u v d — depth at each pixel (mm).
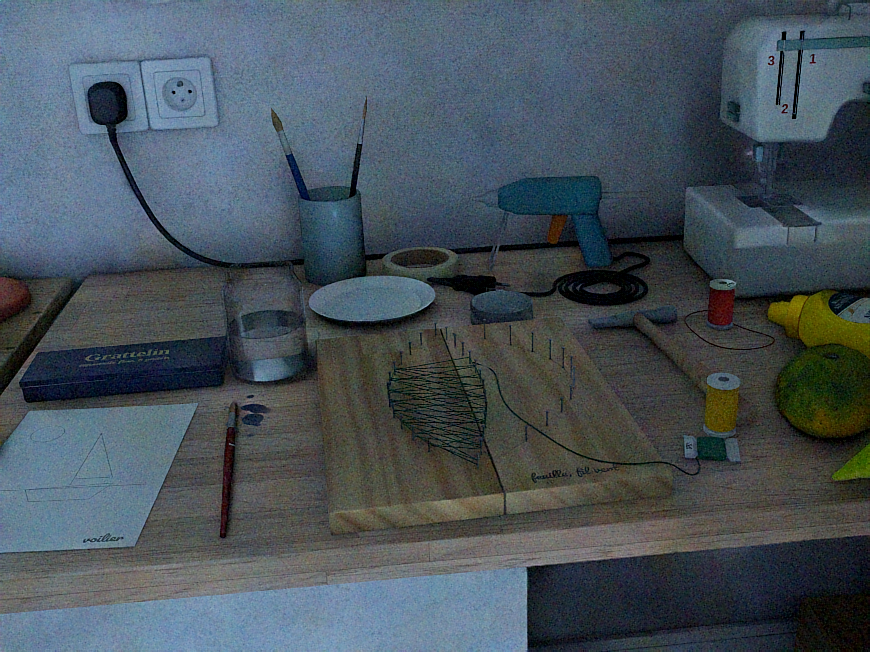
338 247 1084
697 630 1483
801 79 943
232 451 746
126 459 752
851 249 979
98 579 623
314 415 809
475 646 707
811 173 1229
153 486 712
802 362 731
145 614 670
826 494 667
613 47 1146
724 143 1203
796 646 1405
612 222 1229
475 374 828
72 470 740
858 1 993
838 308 837
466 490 659
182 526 664
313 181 1174
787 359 871
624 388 831
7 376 945
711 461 714
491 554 644
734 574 1462
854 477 640
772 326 942
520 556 646
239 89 1124
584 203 1092
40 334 1050
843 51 934
